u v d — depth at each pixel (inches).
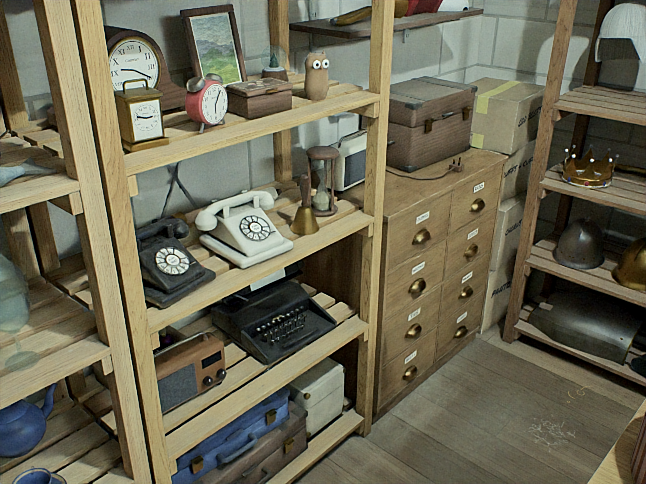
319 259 90.28
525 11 108.16
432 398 100.64
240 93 59.75
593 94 98.94
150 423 58.95
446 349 105.01
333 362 89.84
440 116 92.07
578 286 118.85
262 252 65.32
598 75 103.09
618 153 105.57
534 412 97.94
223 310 79.76
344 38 79.23
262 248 65.22
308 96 66.62
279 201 80.17
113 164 47.33
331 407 89.09
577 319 106.07
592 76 102.46
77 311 57.87
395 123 90.37
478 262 103.39
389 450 90.71
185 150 51.99
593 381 104.64
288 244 67.23
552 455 90.09
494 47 114.18
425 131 90.66
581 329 105.14
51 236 62.80
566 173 98.56
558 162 113.26
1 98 55.63
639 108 90.95
